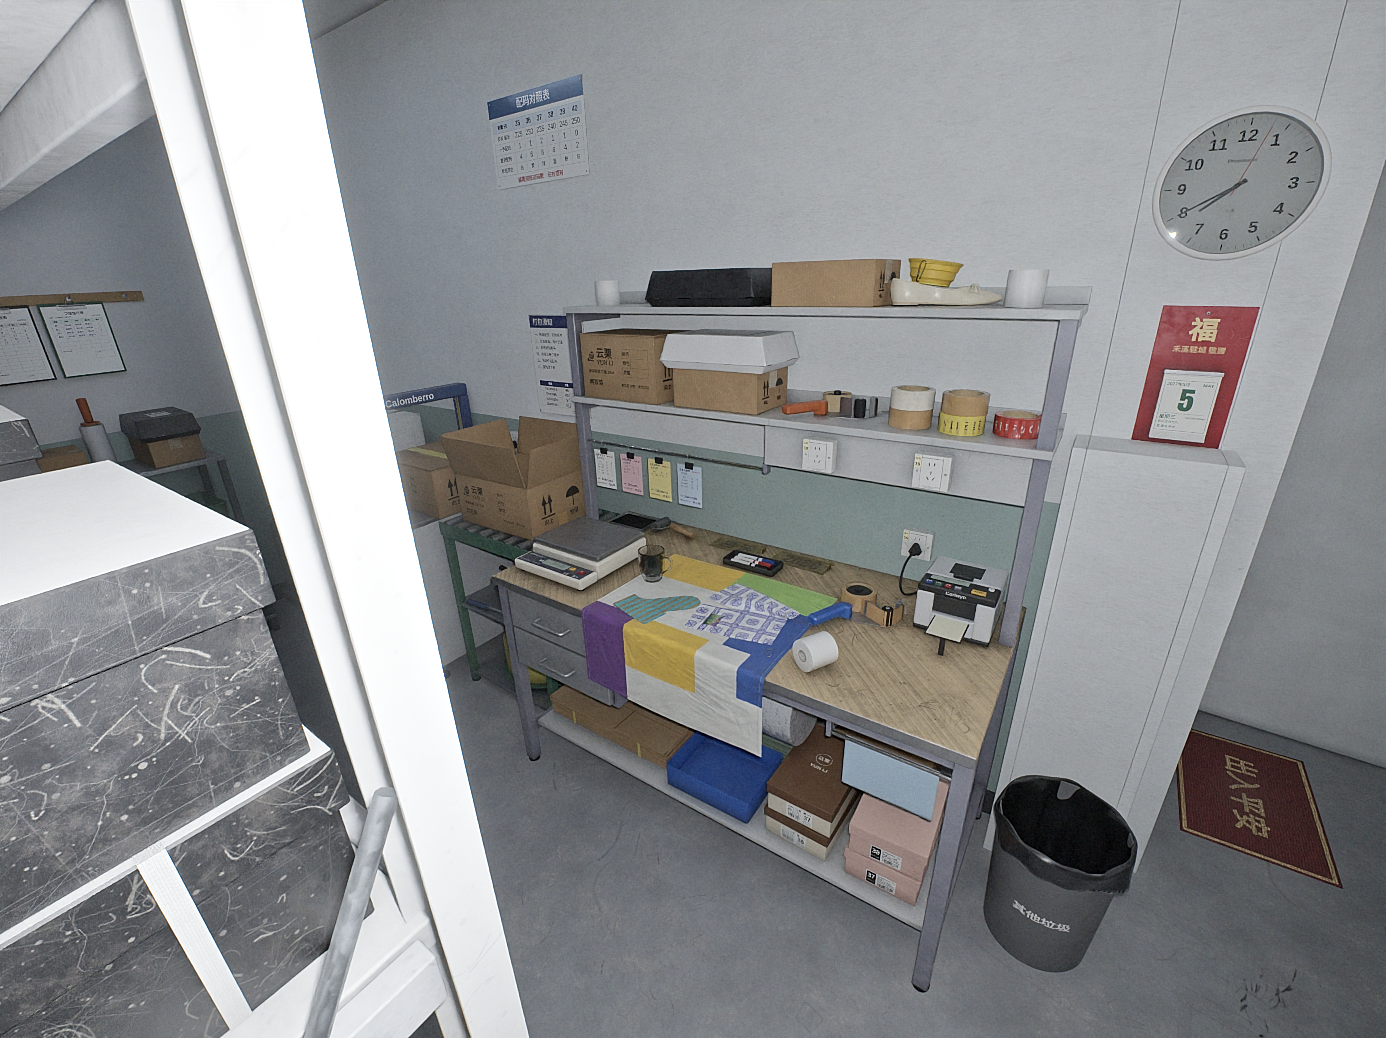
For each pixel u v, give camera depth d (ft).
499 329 8.548
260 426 0.685
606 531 6.789
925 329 5.320
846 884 5.232
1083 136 4.268
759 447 6.709
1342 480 6.350
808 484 6.502
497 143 7.436
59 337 8.323
